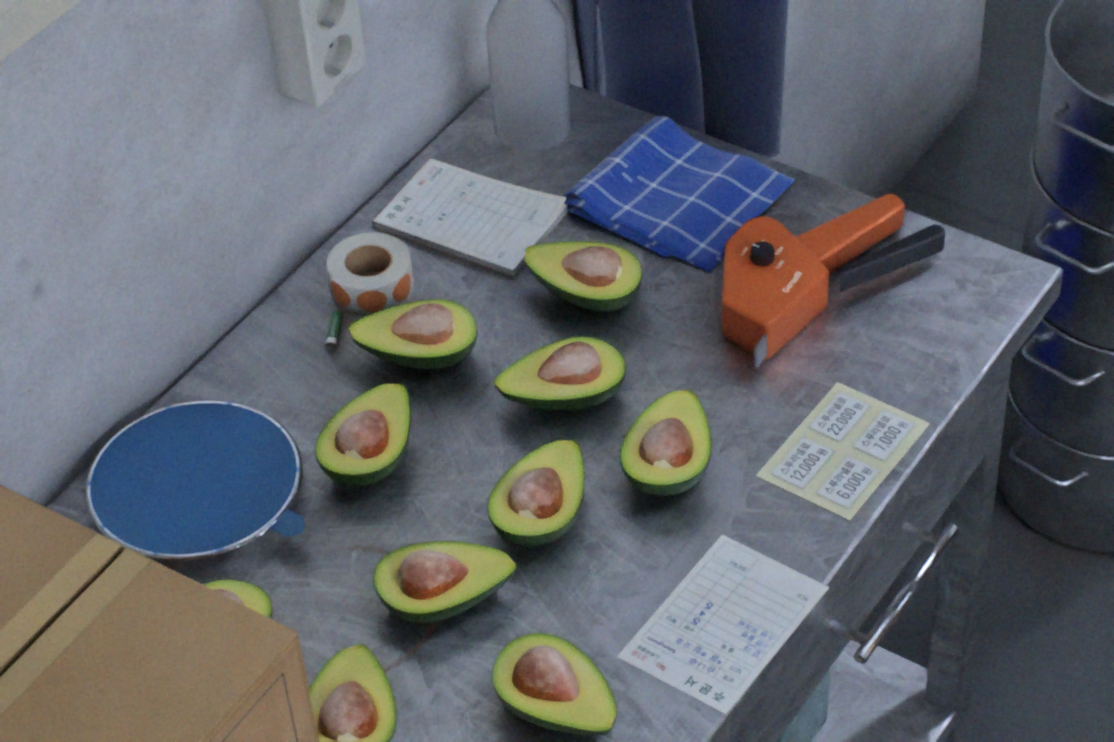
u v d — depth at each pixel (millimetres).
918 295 2163
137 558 1693
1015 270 2179
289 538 1996
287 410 2100
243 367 2140
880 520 1994
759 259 2128
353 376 2125
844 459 2025
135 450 2045
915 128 3516
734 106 2653
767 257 2127
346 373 2128
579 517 1997
